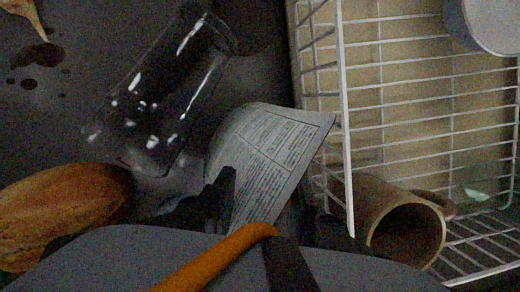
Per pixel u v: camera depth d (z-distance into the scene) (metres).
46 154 0.275
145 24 0.266
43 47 0.256
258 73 0.290
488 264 0.388
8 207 0.208
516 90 0.314
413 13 0.297
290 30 0.269
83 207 0.225
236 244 0.051
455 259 0.377
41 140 0.272
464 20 0.225
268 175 0.134
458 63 0.316
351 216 0.204
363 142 0.318
